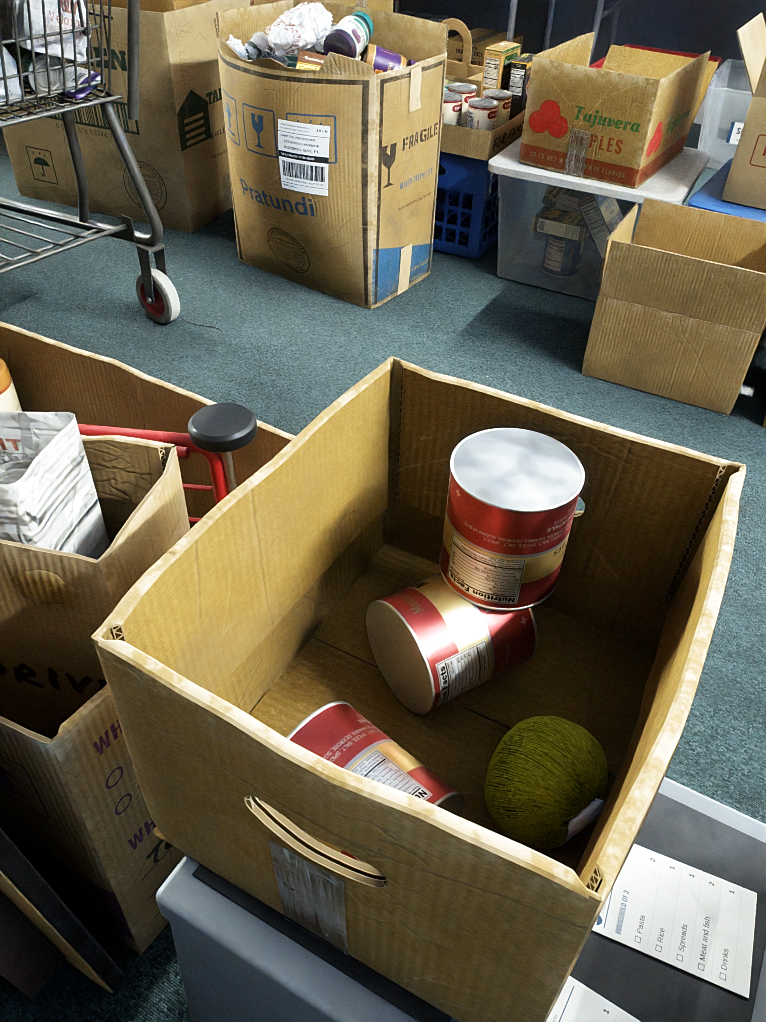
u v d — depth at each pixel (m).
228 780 0.434
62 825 0.712
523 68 2.112
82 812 0.677
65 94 1.558
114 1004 0.841
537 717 0.555
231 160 1.944
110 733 0.668
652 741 0.441
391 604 0.603
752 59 1.698
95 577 0.677
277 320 1.957
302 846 0.438
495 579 0.579
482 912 0.383
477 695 0.651
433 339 1.913
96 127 2.227
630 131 1.782
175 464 0.771
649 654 0.689
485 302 2.065
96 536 0.807
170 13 1.980
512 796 0.521
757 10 3.034
